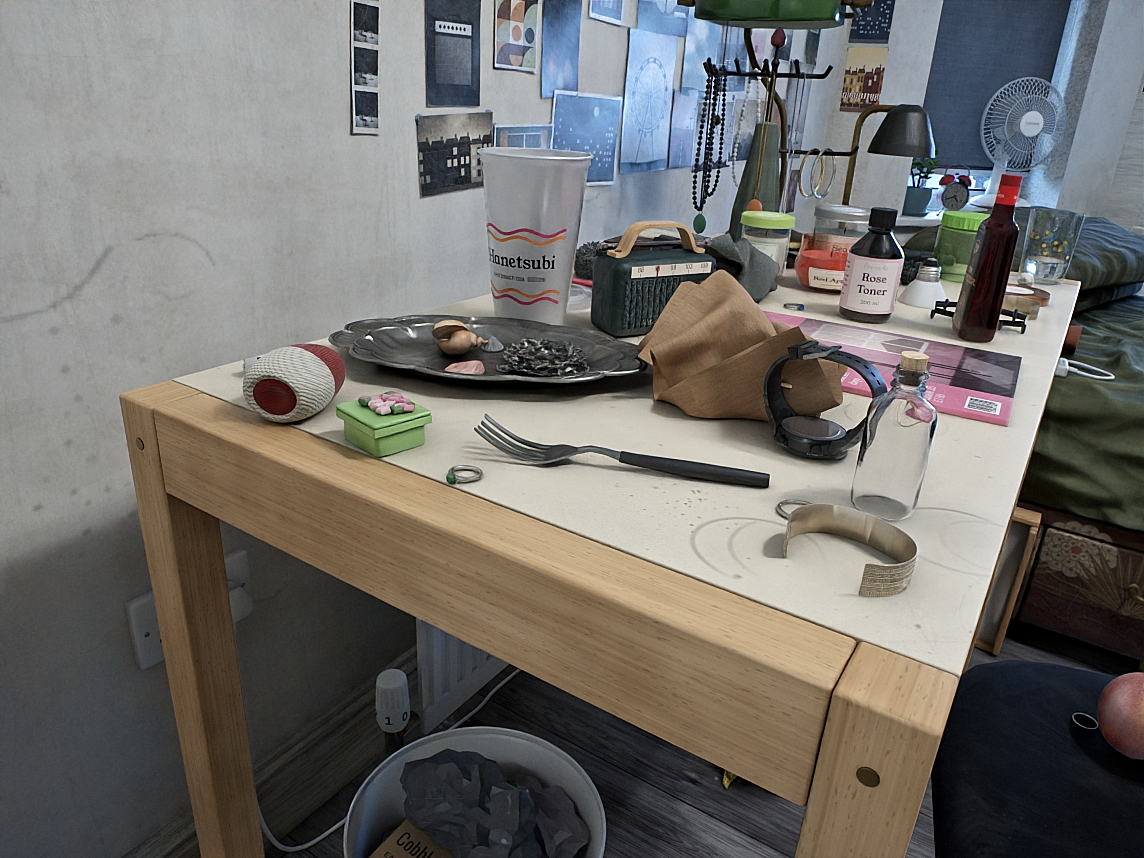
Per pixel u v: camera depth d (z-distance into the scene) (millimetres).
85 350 744
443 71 1031
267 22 813
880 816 351
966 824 608
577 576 418
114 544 817
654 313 831
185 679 704
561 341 728
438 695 1137
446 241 1122
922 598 415
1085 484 1438
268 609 1016
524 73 1171
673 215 1689
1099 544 1469
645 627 395
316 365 587
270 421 585
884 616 399
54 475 748
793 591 415
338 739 1168
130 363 784
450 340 726
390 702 1060
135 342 783
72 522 774
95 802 872
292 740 1100
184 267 806
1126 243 1946
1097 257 1851
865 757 347
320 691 1136
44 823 826
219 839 770
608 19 1308
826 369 604
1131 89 2513
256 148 840
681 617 390
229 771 756
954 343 879
